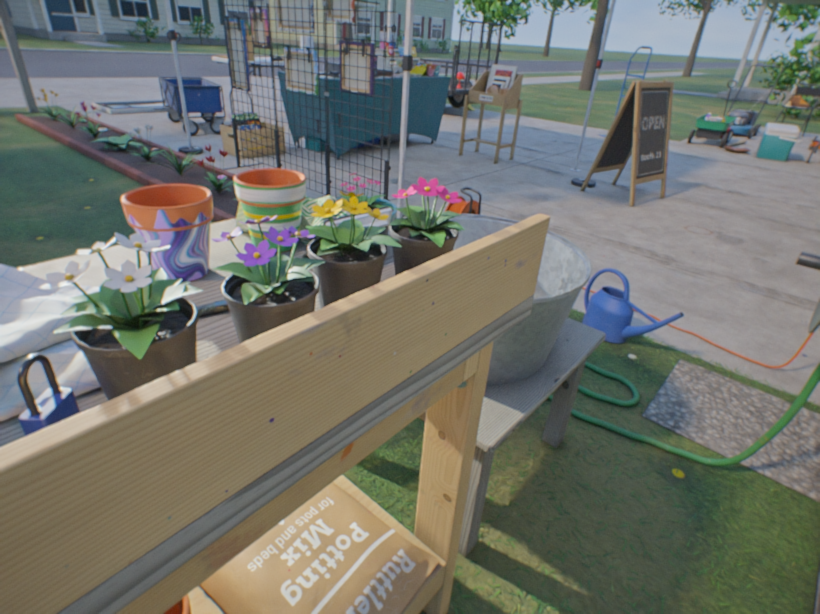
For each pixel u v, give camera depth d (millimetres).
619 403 1748
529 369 1169
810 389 1263
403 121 2840
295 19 3282
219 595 865
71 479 272
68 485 272
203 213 641
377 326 440
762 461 1558
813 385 1256
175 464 323
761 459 1566
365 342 435
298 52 3390
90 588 308
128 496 304
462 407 787
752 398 1841
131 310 432
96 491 287
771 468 1534
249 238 828
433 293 494
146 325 426
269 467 396
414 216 677
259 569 861
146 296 439
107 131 5133
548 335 1113
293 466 420
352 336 418
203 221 646
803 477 1511
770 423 1722
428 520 961
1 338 480
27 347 481
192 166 4139
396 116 5187
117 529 307
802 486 1479
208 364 326
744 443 1625
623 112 3928
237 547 457
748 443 1626
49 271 680
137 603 388
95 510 291
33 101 5902
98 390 472
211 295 648
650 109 3896
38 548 272
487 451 986
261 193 714
